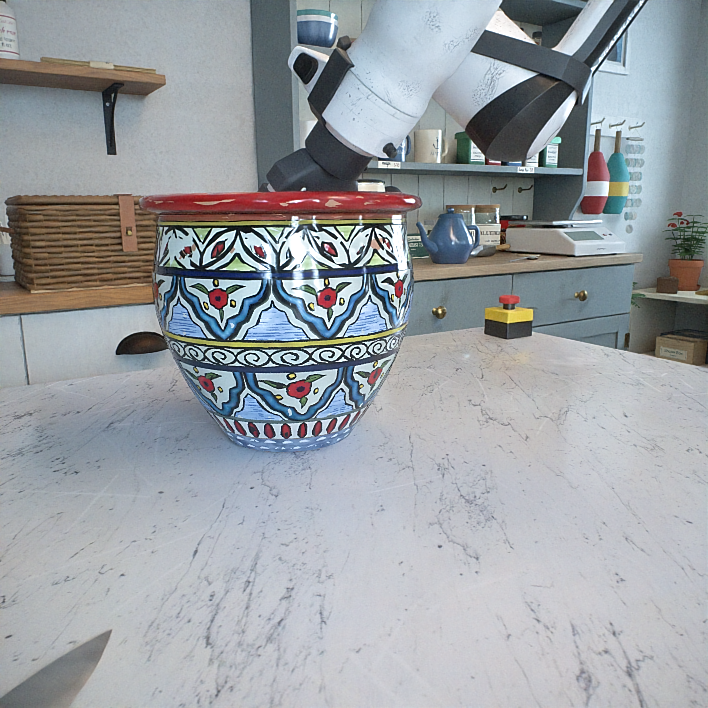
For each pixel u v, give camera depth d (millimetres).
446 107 606
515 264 1769
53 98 1515
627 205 2656
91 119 1567
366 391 659
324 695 334
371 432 731
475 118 579
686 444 684
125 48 1578
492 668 353
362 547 481
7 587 434
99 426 760
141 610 407
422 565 456
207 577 444
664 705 325
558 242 1976
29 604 415
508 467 628
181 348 625
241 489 584
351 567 454
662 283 2696
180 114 1677
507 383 931
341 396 634
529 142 572
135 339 1199
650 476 603
